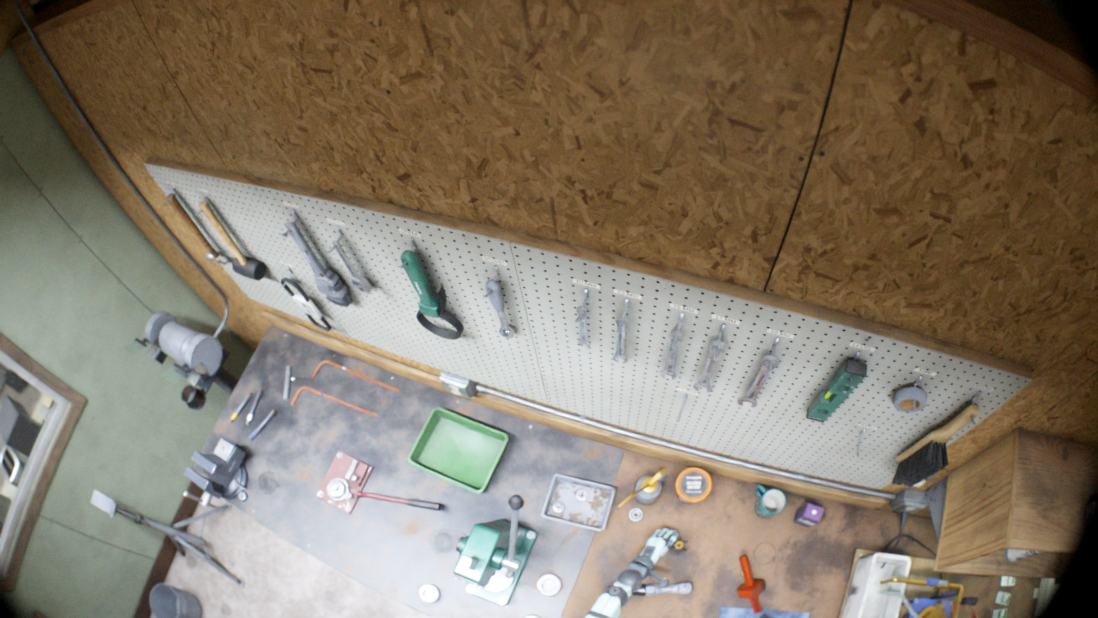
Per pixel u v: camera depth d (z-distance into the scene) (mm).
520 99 728
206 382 2098
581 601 1459
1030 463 771
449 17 647
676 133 675
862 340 804
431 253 1112
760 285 850
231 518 2585
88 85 1138
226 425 1924
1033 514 705
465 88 746
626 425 1505
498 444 1783
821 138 581
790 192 671
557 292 1053
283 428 1897
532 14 604
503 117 769
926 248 627
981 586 1164
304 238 1232
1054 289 536
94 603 1817
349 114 884
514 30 633
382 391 1944
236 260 1550
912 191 570
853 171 595
